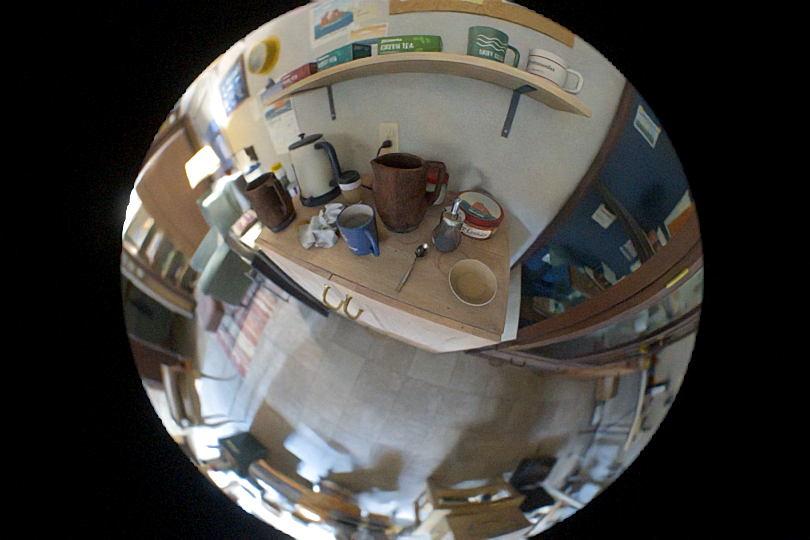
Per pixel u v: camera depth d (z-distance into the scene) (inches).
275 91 8.46
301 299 30.85
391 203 12.64
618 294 5.25
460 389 37.23
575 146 7.96
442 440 29.22
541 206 16.63
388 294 13.07
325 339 42.38
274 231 15.94
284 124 15.16
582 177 10.11
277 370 35.16
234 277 34.59
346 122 15.35
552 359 18.87
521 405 32.99
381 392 36.38
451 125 13.15
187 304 30.59
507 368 39.66
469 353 35.40
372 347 42.48
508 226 17.85
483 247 15.88
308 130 16.76
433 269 14.36
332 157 13.36
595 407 23.44
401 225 14.75
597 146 5.92
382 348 42.53
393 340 43.81
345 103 12.61
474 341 13.46
